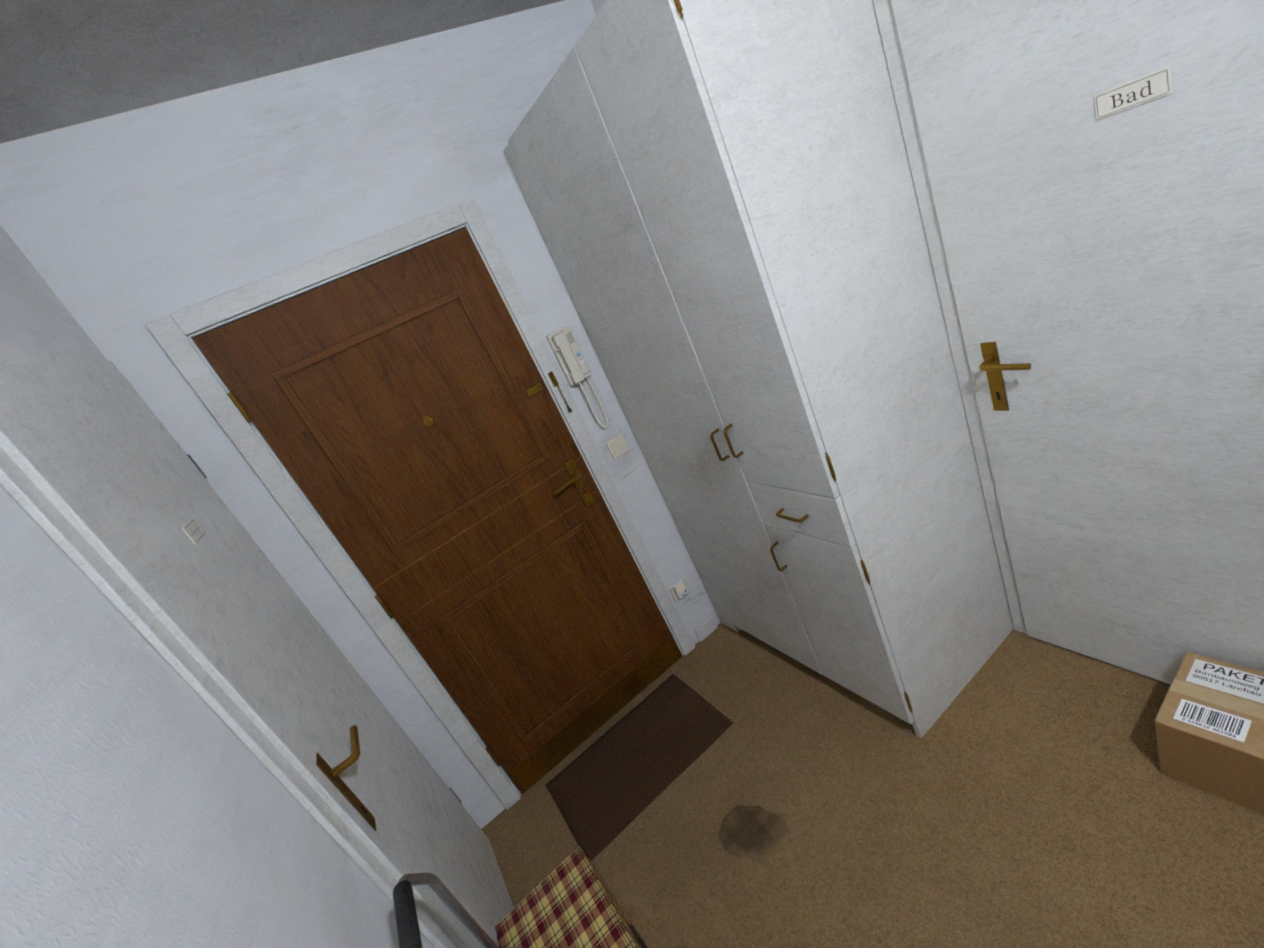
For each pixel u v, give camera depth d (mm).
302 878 847
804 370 1317
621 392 2164
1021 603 1838
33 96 1244
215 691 915
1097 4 996
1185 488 1285
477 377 1938
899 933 1347
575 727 2295
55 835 517
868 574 1521
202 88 1492
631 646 2385
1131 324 1203
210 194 1541
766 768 1876
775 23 1162
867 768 1732
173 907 591
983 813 1494
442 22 1723
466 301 1885
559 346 2026
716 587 2383
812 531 1583
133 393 1414
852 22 1264
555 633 2201
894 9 1247
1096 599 1613
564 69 1384
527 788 2219
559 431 2110
